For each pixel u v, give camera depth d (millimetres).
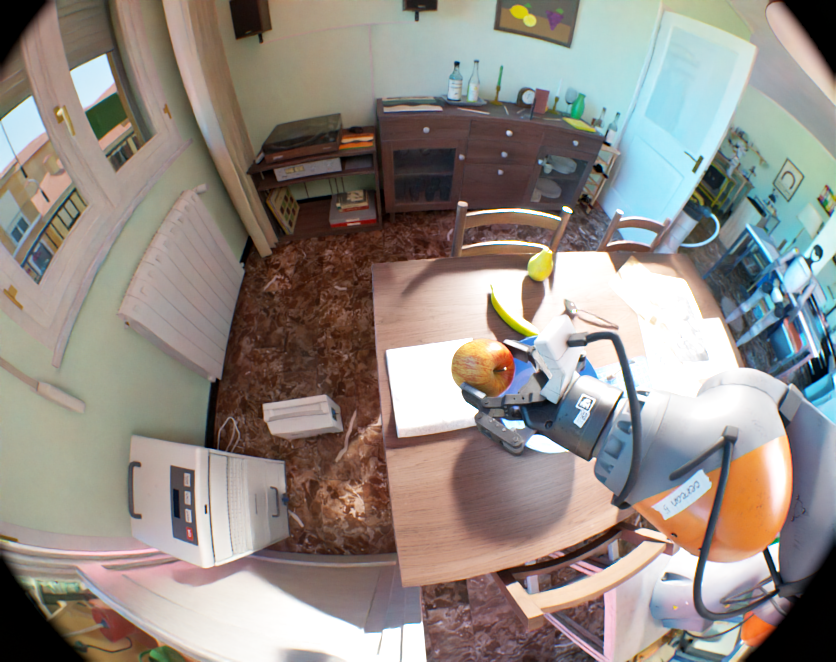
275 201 1579
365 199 1749
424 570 372
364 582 603
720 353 594
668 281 756
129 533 381
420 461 495
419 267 751
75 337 418
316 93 1339
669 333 639
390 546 920
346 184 1997
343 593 514
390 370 593
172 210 891
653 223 798
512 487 461
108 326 581
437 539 409
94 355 498
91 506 282
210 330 1136
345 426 1217
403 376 585
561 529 401
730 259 2053
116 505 391
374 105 1477
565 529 400
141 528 359
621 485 149
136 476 446
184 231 940
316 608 405
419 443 514
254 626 257
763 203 1465
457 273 742
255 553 766
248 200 1399
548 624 622
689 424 123
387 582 613
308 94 1332
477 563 377
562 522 409
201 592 324
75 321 423
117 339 622
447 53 1210
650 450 135
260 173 1436
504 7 902
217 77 801
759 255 1725
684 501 96
